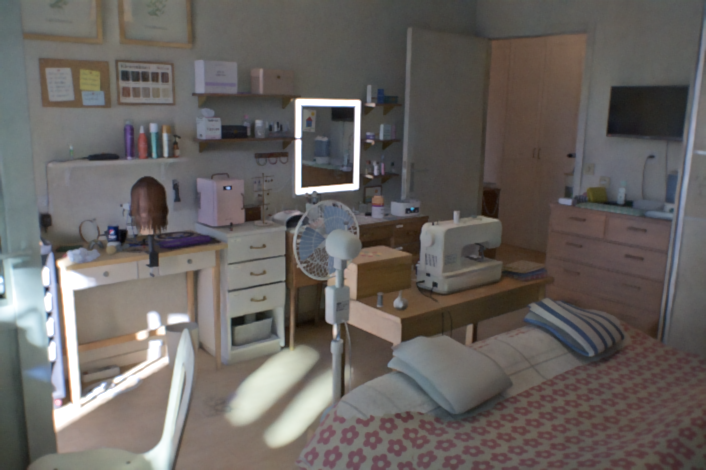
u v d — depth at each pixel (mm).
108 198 3452
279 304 3793
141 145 3410
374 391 1954
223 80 3628
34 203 1976
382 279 2628
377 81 4508
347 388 3436
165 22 3470
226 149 3851
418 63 4454
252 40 3833
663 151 4020
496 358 2224
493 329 4385
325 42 4170
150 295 3705
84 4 3195
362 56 4384
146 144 3424
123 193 3499
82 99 3267
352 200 4555
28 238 1983
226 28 3713
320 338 4154
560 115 6338
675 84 3914
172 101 3578
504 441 1800
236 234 3517
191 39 3568
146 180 3067
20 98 1900
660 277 3656
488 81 5129
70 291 3014
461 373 1980
